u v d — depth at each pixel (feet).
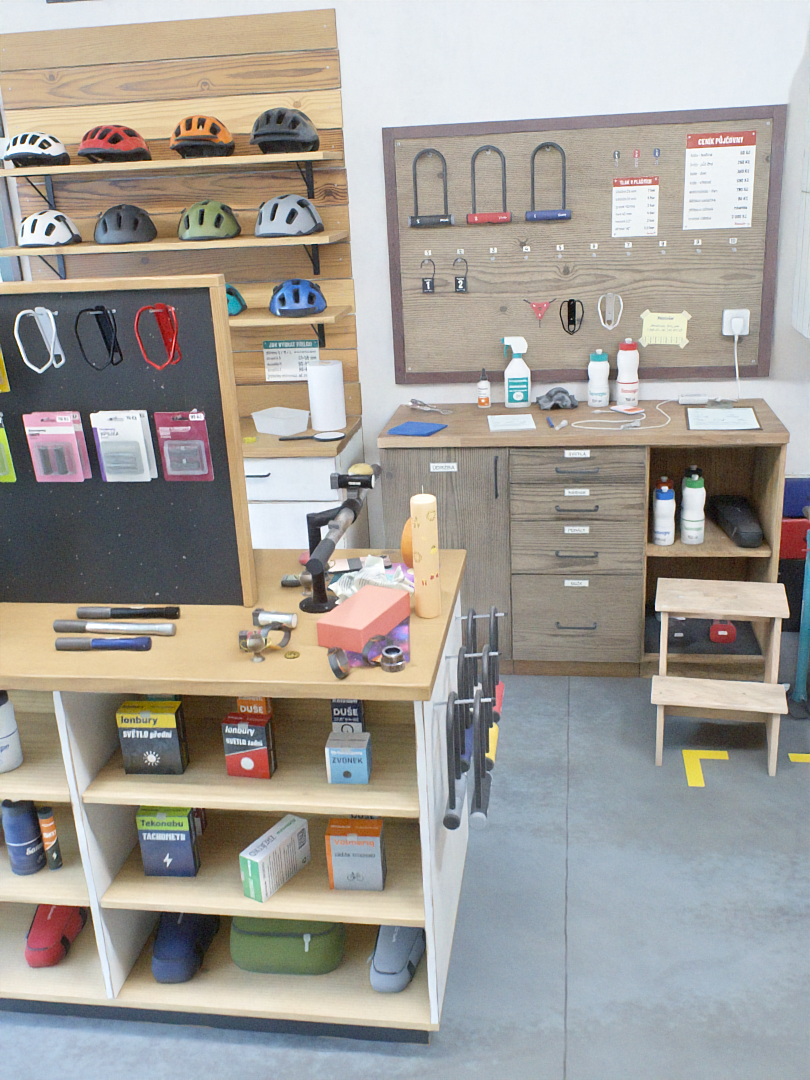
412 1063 7.153
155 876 7.301
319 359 12.859
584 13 11.211
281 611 7.217
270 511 12.101
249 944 7.399
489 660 7.366
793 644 12.836
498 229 12.016
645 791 10.050
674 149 11.461
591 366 12.147
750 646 12.045
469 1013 7.546
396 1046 7.297
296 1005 7.224
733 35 11.074
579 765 10.534
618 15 11.170
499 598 11.900
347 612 6.709
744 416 11.424
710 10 11.027
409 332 12.566
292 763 7.044
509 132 11.626
